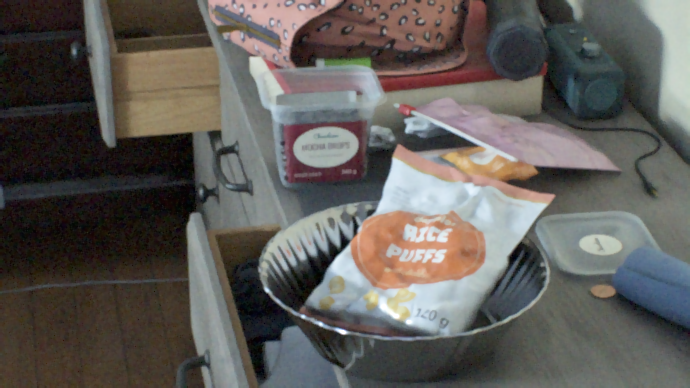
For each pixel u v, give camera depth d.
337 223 1.651
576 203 1.831
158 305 3.256
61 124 3.209
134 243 3.493
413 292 1.508
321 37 1.971
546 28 2.149
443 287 1.507
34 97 3.173
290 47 1.931
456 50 2.046
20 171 3.234
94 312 3.231
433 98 2.008
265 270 1.545
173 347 3.112
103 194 3.283
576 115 2.035
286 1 1.938
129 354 3.089
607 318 1.603
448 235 1.560
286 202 1.832
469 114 1.887
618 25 2.174
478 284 1.522
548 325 1.591
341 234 1.652
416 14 1.980
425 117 1.859
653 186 1.849
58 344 3.121
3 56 3.122
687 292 1.562
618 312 1.613
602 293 1.643
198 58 2.436
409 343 1.437
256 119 2.041
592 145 1.973
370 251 1.578
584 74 2.009
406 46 1.987
